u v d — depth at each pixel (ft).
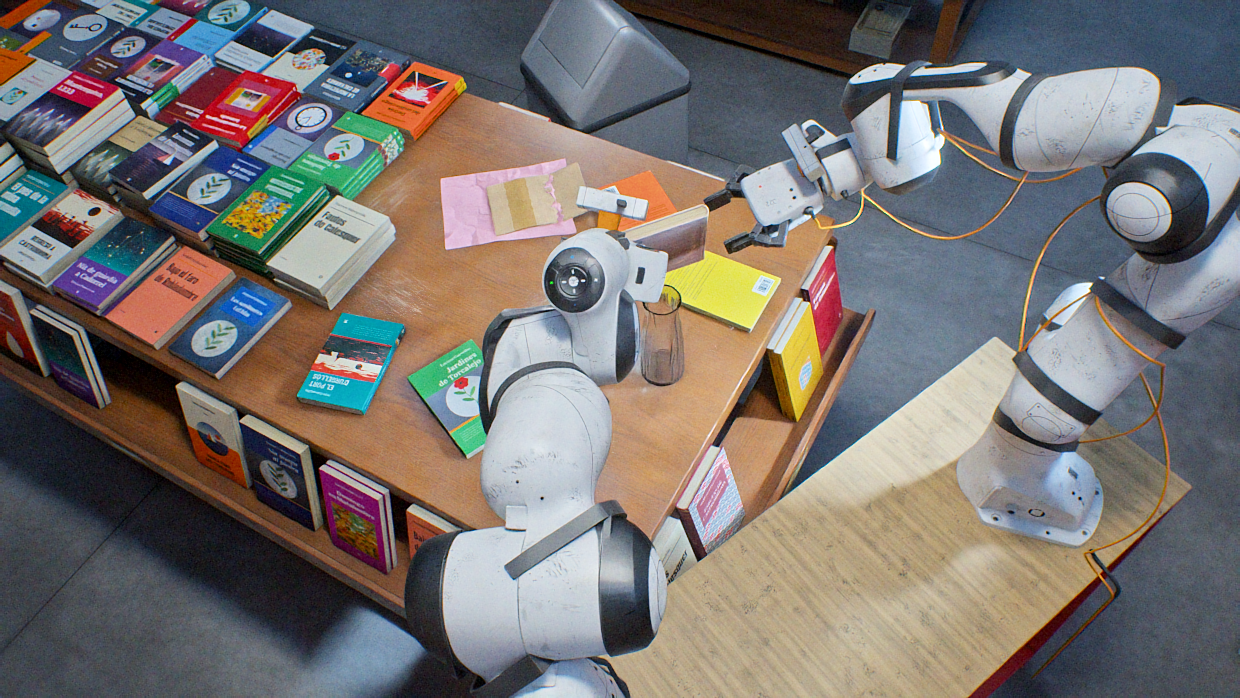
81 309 6.220
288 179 6.422
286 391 5.724
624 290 3.624
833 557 4.852
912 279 9.662
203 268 6.283
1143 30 11.836
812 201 4.623
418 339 5.903
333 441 5.490
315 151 6.748
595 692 2.569
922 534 4.899
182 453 6.416
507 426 2.625
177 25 7.901
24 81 7.099
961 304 9.434
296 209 6.242
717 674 4.534
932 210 10.218
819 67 11.777
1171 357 8.912
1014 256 9.765
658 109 8.574
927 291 9.557
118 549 8.361
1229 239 3.306
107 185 6.665
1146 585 7.624
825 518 4.984
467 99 7.281
